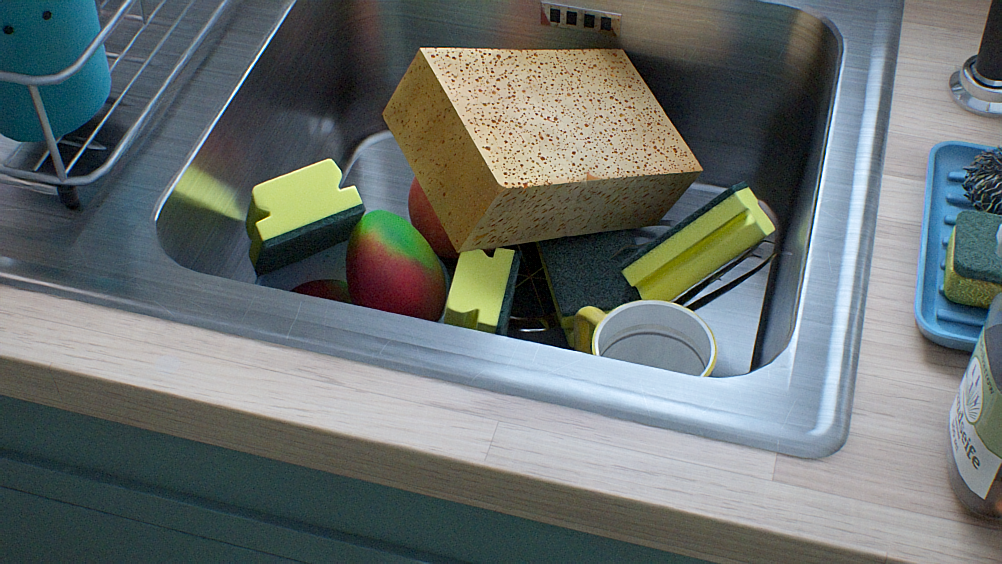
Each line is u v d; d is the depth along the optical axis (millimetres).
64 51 814
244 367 746
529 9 1040
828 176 847
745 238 895
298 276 980
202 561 911
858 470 697
